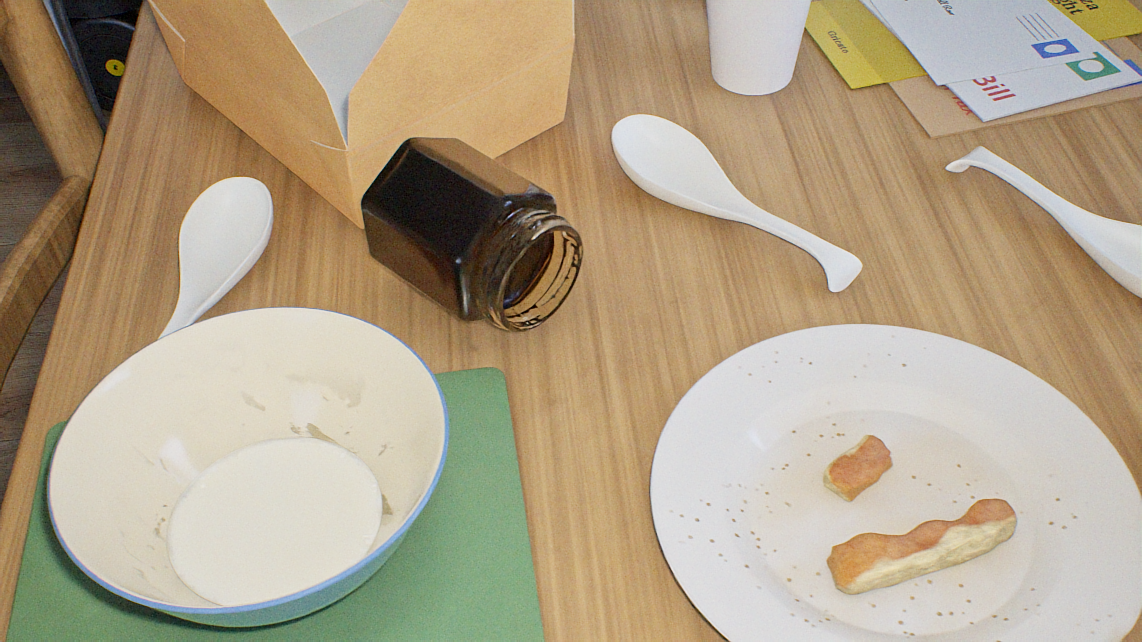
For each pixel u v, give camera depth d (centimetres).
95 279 68.4
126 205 72.8
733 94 79.0
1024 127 75.8
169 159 75.8
